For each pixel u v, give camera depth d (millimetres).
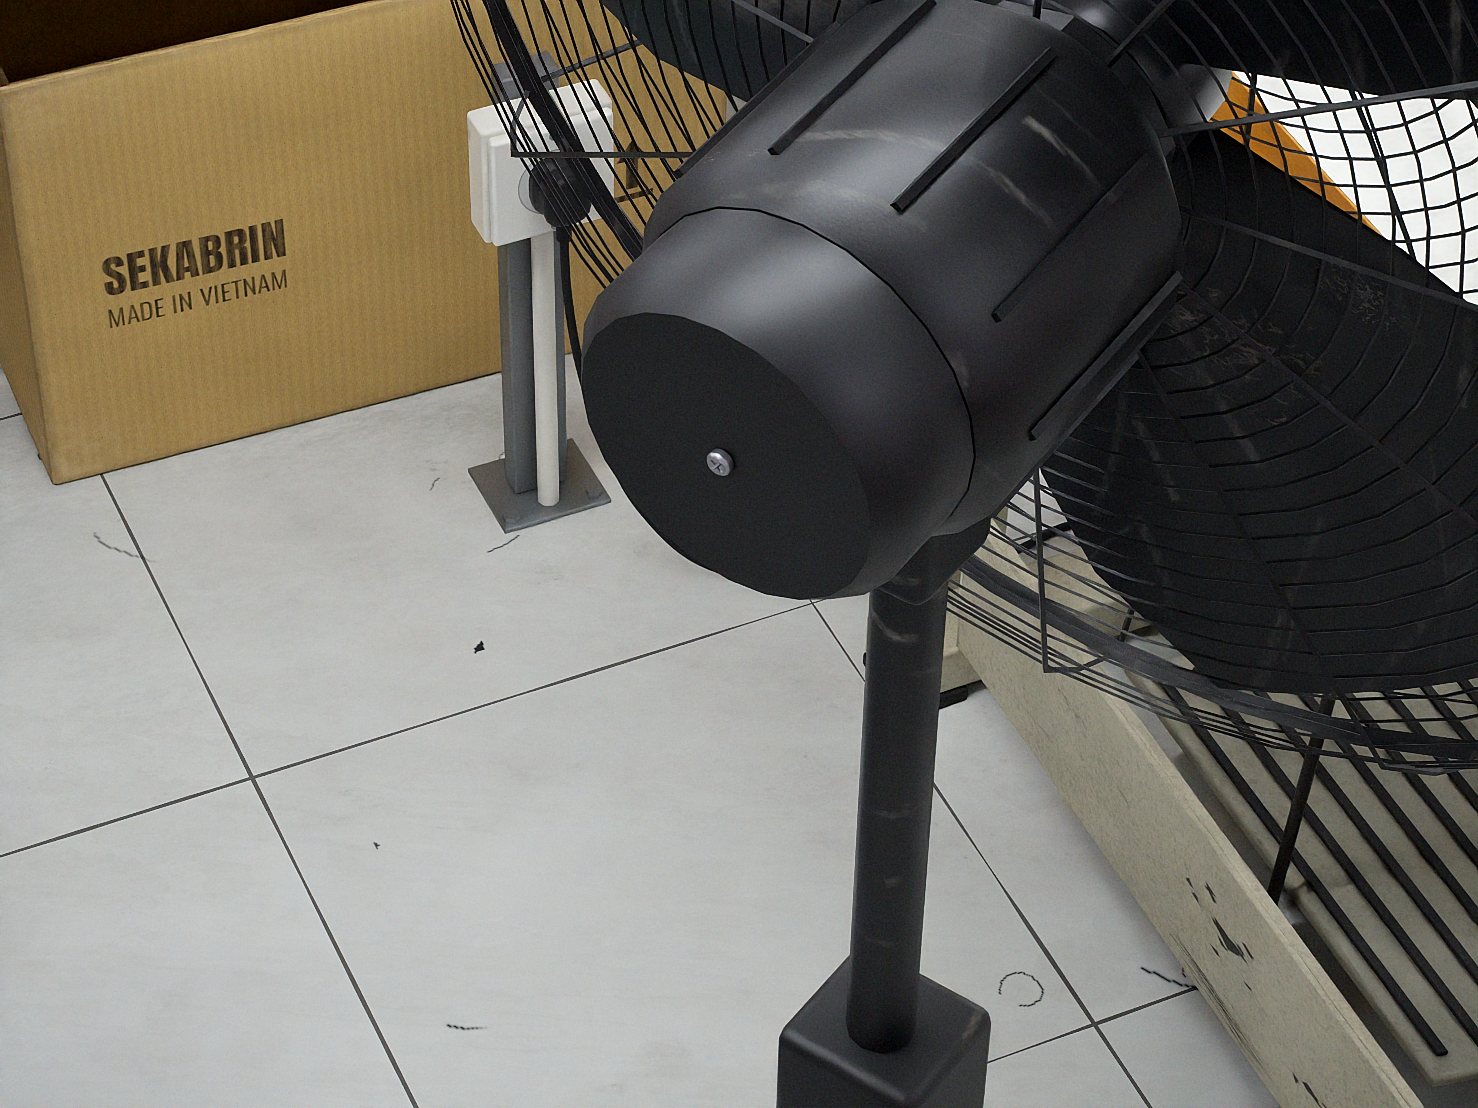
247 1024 2322
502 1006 2335
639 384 1075
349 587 2598
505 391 2610
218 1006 2332
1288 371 1165
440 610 2584
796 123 1072
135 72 2463
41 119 2458
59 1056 2302
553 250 2504
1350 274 1196
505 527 2638
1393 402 1218
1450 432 1214
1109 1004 2344
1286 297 1214
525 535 2638
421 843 2431
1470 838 2324
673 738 2501
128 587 2595
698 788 2469
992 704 2528
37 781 2464
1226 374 1245
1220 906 2221
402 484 2674
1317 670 1306
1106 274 1088
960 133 1070
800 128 1072
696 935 2379
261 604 2585
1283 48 1131
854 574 1071
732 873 2416
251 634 2564
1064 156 1080
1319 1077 2161
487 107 2421
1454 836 2318
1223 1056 2316
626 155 1312
